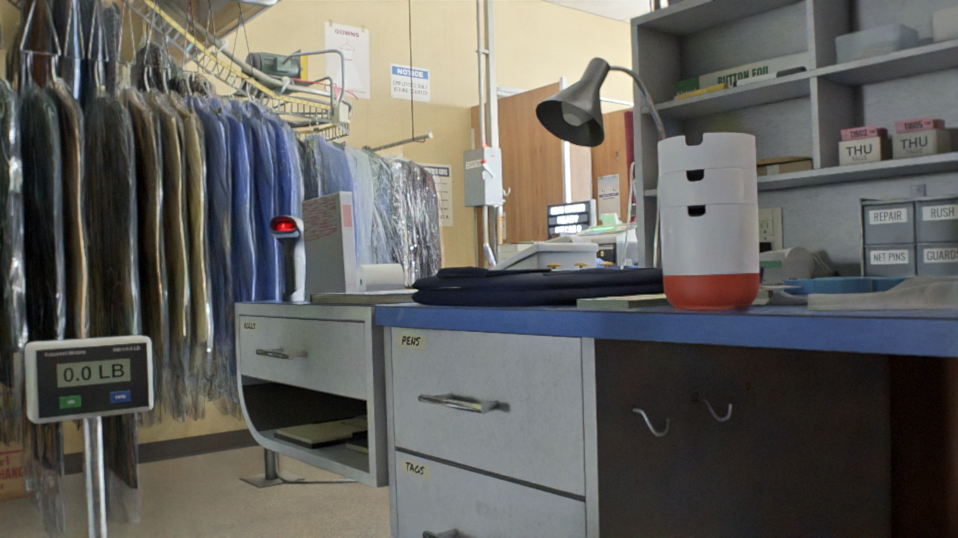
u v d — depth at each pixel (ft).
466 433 3.551
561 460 3.089
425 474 3.801
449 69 17.294
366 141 15.965
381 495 10.894
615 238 12.059
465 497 3.567
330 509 10.281
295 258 5.230
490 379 3.413
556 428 3.107
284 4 14.900
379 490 11.155
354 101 15.810
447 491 3.672
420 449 3.833
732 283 2.619
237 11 10.037
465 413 3.553
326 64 15.427
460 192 17.414
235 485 11.596
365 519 9.817
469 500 3.545
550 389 3.129
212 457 13.493
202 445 13.763
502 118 16.794
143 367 5.056
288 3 14.951
